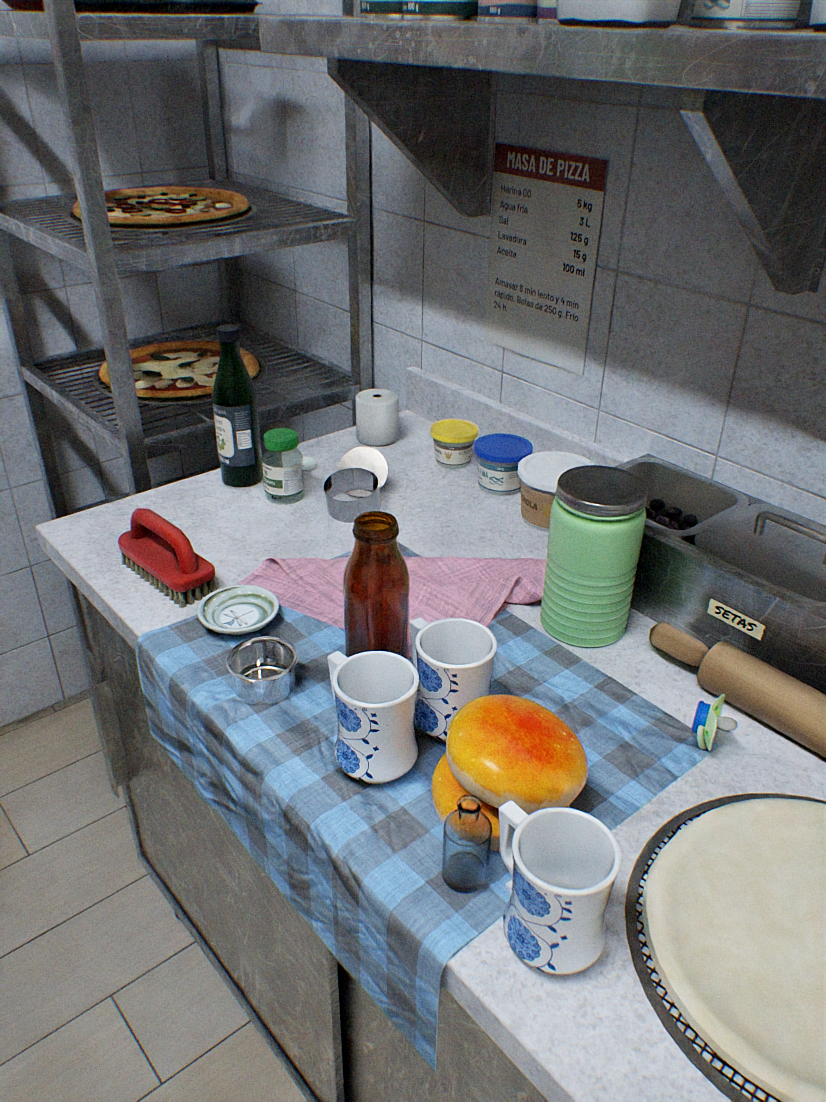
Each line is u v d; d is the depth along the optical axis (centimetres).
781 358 106.4
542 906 63.6
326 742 89.4
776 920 71.9
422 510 131.1
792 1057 62.4
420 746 89.1
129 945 167.2
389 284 158.7
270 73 164.9
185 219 144.6
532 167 125.1
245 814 92.4
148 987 160.1
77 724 218.0
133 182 183.5
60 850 185.6
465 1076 89.8
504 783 73.0
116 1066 148.1
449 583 113.9
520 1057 64.9
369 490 132.8
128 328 195.9
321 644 103.1
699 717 87.1
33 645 213.3
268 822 87.4
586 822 67.8
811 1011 65.4
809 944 70.1
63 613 215.0
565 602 101.1
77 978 161.4
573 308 127.9
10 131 165.2
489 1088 86.3
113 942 167.6
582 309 126.7
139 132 180.2
